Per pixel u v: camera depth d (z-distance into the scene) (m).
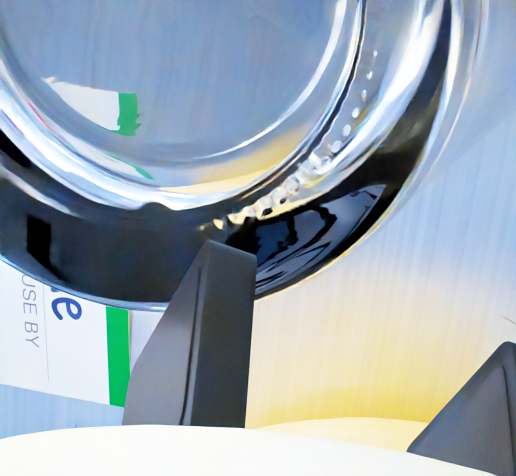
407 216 0.259
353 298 0.270
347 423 0.267
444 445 0.108
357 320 0.271
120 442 0.069
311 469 0.068
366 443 0.251
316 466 0.068
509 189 0.250
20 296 0.298
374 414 0.278
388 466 0.070
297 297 0.274
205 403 0.085
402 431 0.259
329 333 0.275
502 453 0.097
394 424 0.265
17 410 0.312
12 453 0.070
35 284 0.295
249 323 0.092
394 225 0.261
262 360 0.283
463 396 0.108
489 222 0.253
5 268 0.297
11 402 0.312
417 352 0.269
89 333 0.295
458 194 0.254
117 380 0.297
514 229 0.252
